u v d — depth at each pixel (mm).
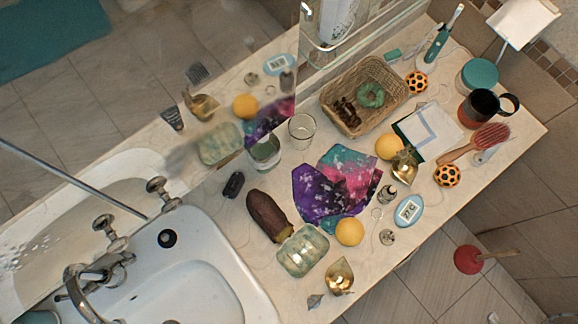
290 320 960
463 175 1073
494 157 1090
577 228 1270
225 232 1021
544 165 1221
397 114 1124
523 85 1099
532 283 1708
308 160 1081
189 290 1085
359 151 1090
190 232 998
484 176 1073
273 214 981
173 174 568
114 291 954
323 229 1019
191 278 1088
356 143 1097
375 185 1060
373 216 1038
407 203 1026
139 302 1044
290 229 990
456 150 1078
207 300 1078
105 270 919
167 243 982
